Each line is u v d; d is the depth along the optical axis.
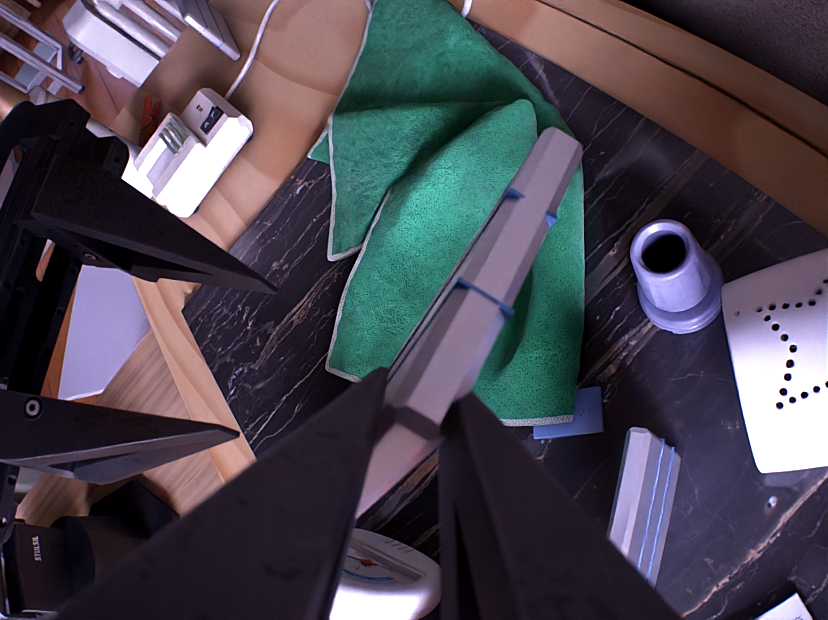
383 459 0.096
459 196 0.367
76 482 0.738
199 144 0.504
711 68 0.324
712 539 0.252
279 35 0.566
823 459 0.198
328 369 0.395
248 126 0.518
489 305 0.096
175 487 0.634
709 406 0.272
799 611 0.219
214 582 0.052
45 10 3.727
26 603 0.499
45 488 0.777
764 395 0.196
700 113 0.320
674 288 0.255
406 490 0.343
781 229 0.276
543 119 0.363
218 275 0.175
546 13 0.401
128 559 0.052
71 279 0.212
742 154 0.300
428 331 0.098
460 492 0.080
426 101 0.422
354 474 0.072
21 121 0.206
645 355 0.296
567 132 0.346
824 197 0.270
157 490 0.648
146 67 1.325
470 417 0.084
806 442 0.194
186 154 0.507
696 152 0.312
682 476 0.269
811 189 0.275
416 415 0.085
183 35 0.683
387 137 0.413
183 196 0.518
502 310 0.097
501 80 0.389
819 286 0.193
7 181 2.347
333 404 0.082
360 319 0.385
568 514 0.068
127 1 1.211
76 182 0.174
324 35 0.526
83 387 1.809
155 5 2.546
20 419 0.154
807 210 0.274
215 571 0.053
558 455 0.304
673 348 0.290
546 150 0.118
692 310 0.277
